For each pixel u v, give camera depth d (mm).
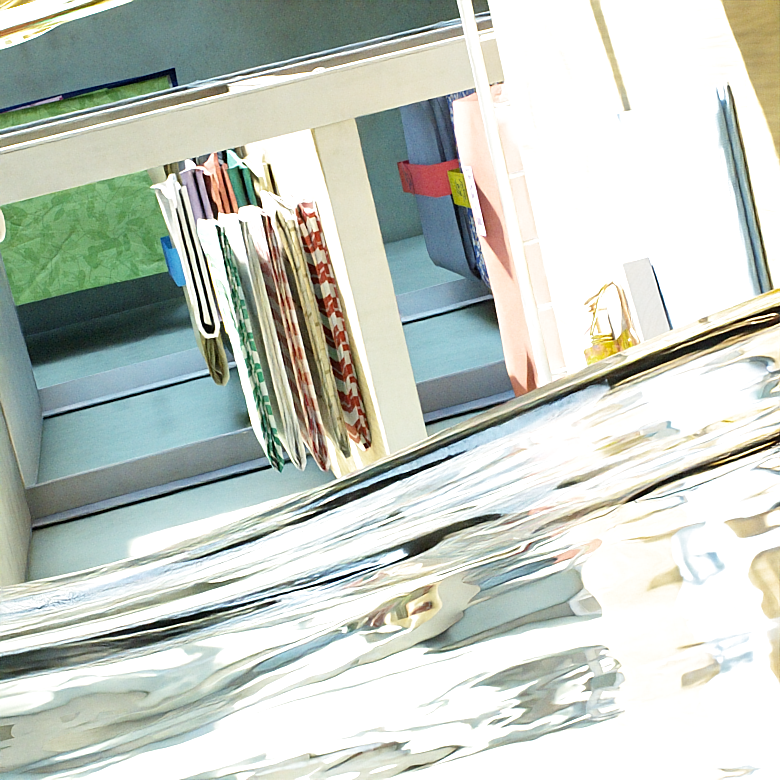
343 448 1479
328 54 2758
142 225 3263
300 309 1538
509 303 1637
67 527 2026
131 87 3220
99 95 3212
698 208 510
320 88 1346
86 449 2439
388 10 3803
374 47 2017
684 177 515
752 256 480
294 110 1346
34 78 3706
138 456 2314
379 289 1381
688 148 506
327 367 1472
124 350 3252
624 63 556
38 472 2364
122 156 1330
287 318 1494
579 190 646
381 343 1388
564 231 683
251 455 2103
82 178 1328
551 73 643
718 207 494
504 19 690
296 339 1464
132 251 3272
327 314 1518
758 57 447
